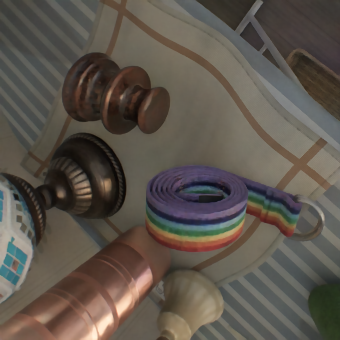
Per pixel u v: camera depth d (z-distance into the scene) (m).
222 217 0.263
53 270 0.459
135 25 0.342
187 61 0.330
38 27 0.394
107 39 0.359
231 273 0.368
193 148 0.349
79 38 0.374
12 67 0.427
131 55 0.352
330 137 0.296
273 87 0.304
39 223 0.298
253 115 0.316
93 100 0.308
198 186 0.320
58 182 0.356
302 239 0.316
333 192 0.306
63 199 0.357
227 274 0.370
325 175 0.304
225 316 0.387
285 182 0.320
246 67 0.308
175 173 0.316
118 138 0.384
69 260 0.485
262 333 0.373
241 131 0.324
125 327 0.461
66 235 0.512
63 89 0.296
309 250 0.328
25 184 0.303
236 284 0.370
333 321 0.264
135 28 0.343
